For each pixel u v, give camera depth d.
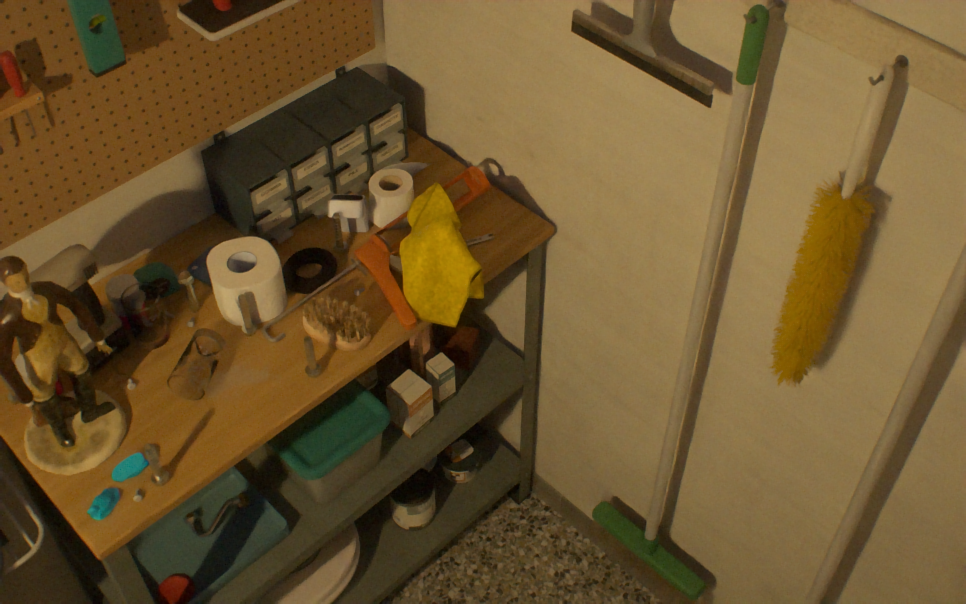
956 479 1.549
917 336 1.467
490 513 2.567
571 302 2.064
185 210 1.925
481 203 1.995
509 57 1.818
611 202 1.816
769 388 1.759
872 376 1.570
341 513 2.007
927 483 1.598
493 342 2.299
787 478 1.847
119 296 1.723
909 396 1.415
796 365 1.570
